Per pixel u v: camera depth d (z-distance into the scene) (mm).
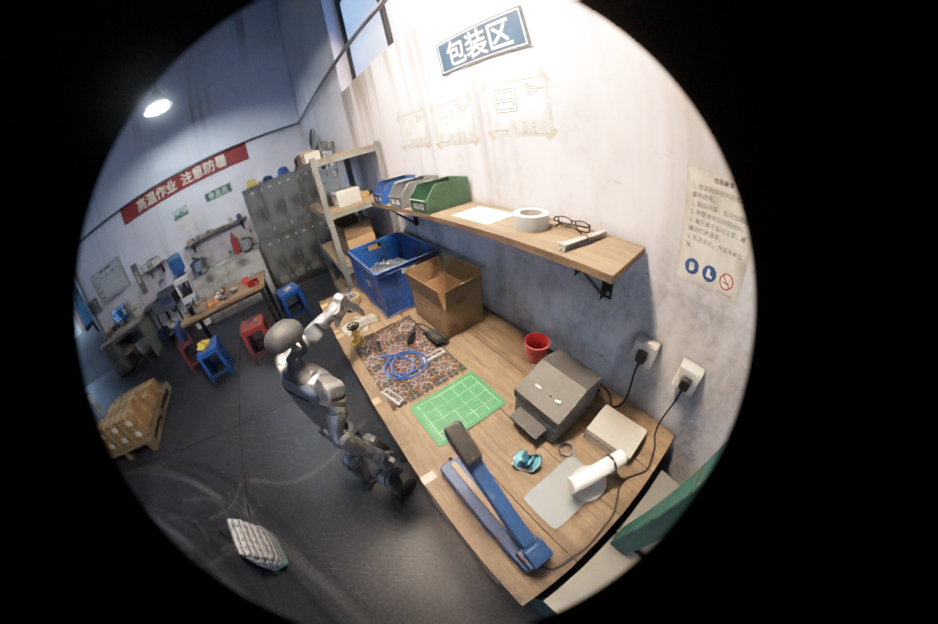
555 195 822
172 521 1185
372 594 924
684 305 533
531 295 1147
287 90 3486
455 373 1154
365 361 1326
